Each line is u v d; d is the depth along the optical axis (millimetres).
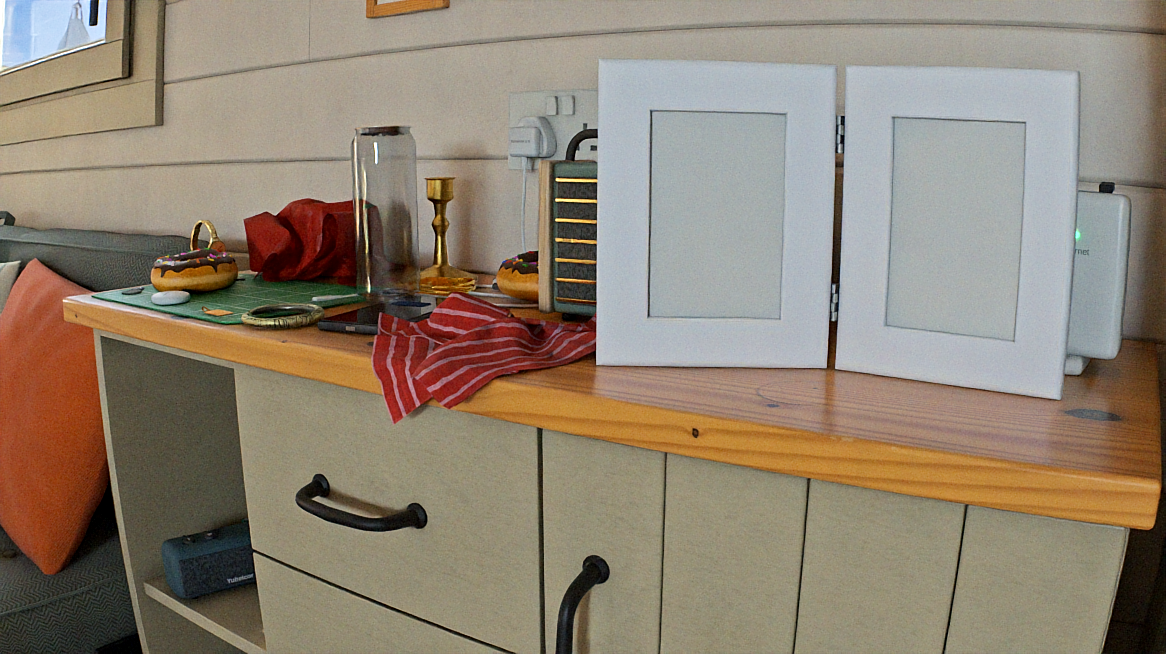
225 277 991
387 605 753
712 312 668
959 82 580
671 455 581
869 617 525
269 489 808
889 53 862
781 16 914
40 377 1127
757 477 552
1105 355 632
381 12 1173
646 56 1001
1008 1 792
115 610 1087
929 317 624
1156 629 644
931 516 497
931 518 497
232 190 1412
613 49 1020
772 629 560
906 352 629
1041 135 554
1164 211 744
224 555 1034
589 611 634
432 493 696
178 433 1091
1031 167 561
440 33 1146
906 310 633
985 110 573
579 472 620
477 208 1153
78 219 1719
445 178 1064
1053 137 549
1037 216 563
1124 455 457
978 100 574
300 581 806
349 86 1242
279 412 782
